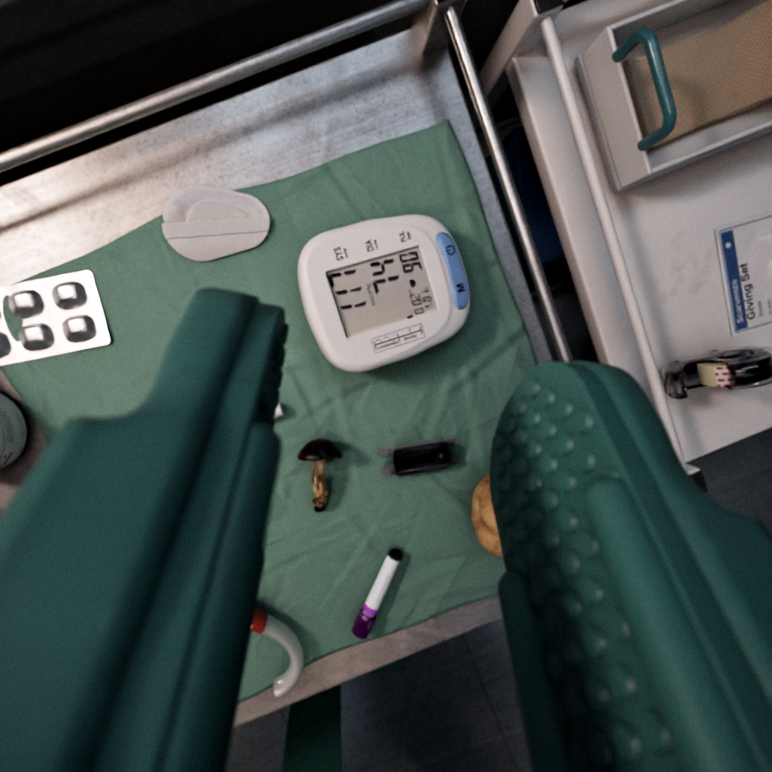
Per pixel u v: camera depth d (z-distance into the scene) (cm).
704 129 42.5
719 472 141.2
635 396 5.7
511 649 5.7
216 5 37.1
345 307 33.3
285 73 49.8
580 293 46.6
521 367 39.6
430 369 39.0
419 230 33.8
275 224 36.5
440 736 146.7
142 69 40.8
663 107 34.5
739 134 38.8
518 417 7.2
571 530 5.4
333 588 41.1
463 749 147.9
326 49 48.5
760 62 40.3
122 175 35.5
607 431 5.2
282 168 36.2
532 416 6.6
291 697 42.4
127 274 36.3
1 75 35.6
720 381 42.2
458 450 40.2
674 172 44.4
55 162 49.4
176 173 35.7
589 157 38.8
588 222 44.5
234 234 36.1
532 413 6.7
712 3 39.9
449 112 36.5
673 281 45.9
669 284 45.9
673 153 42.6
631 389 5.8
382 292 33.8
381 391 38.9
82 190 35.4
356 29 30.9
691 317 46.5
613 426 5.3
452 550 41.4
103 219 35.8
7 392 37.0
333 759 80.4
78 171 35.2
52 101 40.4
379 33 49.3
